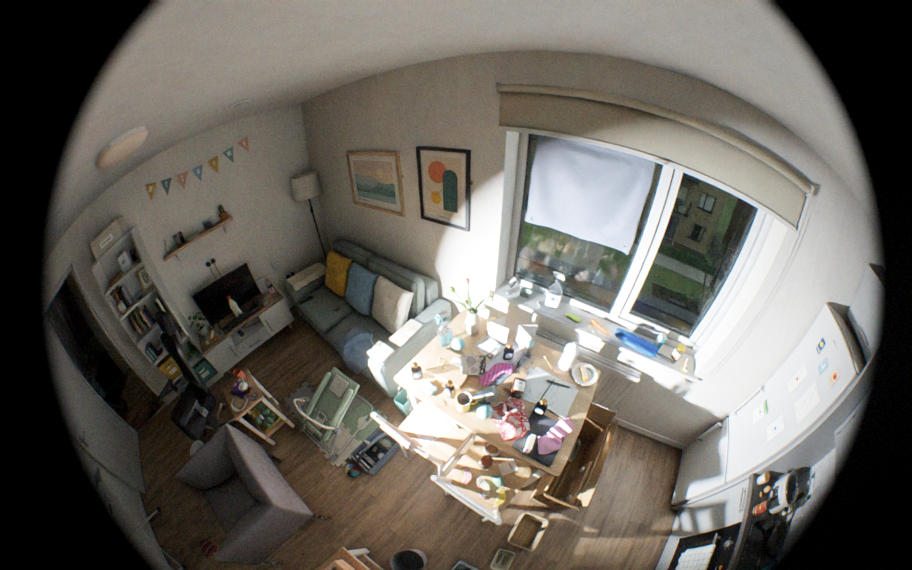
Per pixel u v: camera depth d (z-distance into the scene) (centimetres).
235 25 20.2
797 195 37.8
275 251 250.6
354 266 223.6
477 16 50.8
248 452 97.2
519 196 153.0
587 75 80.2
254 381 148.1
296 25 35.6
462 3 41.5
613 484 135.6
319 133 208.8
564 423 114.9
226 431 97.3
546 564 94.6
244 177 187.0
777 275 59.1
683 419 132.7
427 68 118.1
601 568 82.3
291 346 243.3
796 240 46.2
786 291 57.8
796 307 53.8
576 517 120.6
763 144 43.4
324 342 251.4
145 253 106.5
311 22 37.2
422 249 207.7
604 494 130.8
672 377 127.1
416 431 141.4
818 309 40.0
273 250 247.9
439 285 219.3
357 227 251.1
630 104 73.9
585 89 84.8
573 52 76.5
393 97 142.4
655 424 152.2
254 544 55.4
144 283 109.2
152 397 139.9
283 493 90.9
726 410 104.4
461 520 126.6
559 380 138.1
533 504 133.6
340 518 118.6
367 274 213.5
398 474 152.7
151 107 25.4
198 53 20.7
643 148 83.5
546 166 133.6
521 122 109.7
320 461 152.3
